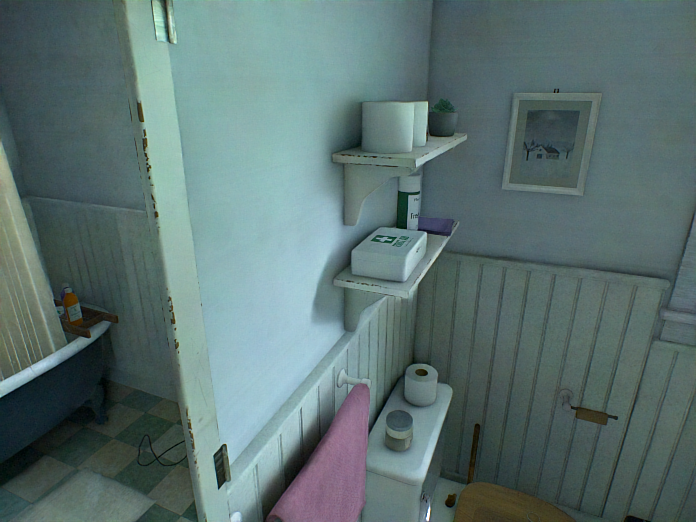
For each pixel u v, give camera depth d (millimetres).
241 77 622
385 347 1494
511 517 1491
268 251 752
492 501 1551
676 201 1388
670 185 1381
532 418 1820
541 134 1466
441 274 1769
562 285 1599
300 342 915
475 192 1623
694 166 1341
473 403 1906
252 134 664
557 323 1651
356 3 932
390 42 1155
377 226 1269
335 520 964
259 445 778
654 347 1545
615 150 1408
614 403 1666
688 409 1571
